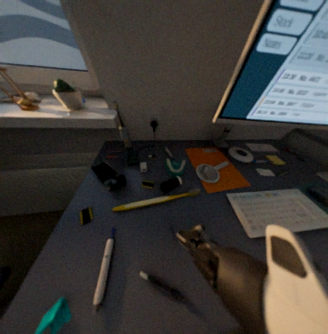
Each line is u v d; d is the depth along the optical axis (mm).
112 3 265
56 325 175
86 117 371
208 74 410
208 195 381
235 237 290
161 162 491
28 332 169
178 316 191
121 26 294
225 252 141
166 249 260
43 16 375
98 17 278
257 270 111
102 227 283
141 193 366
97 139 573
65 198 735
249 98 254
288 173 506
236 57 381
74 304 192
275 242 106
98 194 350
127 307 194
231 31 330
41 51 436
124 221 297
